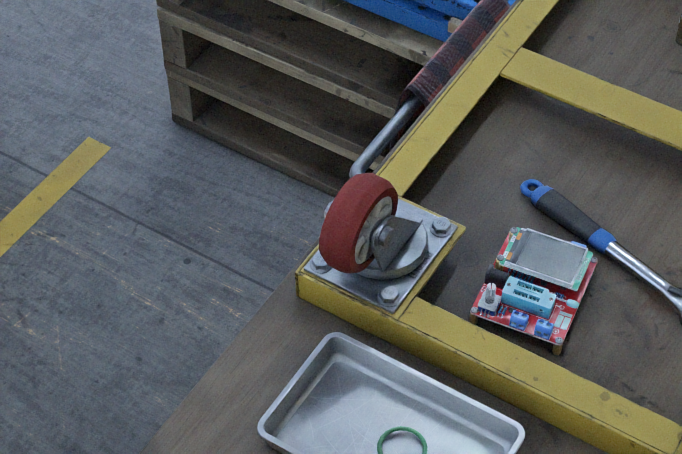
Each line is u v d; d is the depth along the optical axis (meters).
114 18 2.574
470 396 1.006
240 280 2.168
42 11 2.587
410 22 1.928
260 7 2.160
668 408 1.000
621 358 1.028
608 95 1.169
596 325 1.048
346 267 0.974
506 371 0.985
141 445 1.972
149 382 2.043
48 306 2.135
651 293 1.068
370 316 1.027
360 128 2.171
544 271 1.041
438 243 1.058
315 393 1.007
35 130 2.384
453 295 1.067
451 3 1.862
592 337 1.041
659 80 1.224
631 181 1.145
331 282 1.034
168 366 2.062
